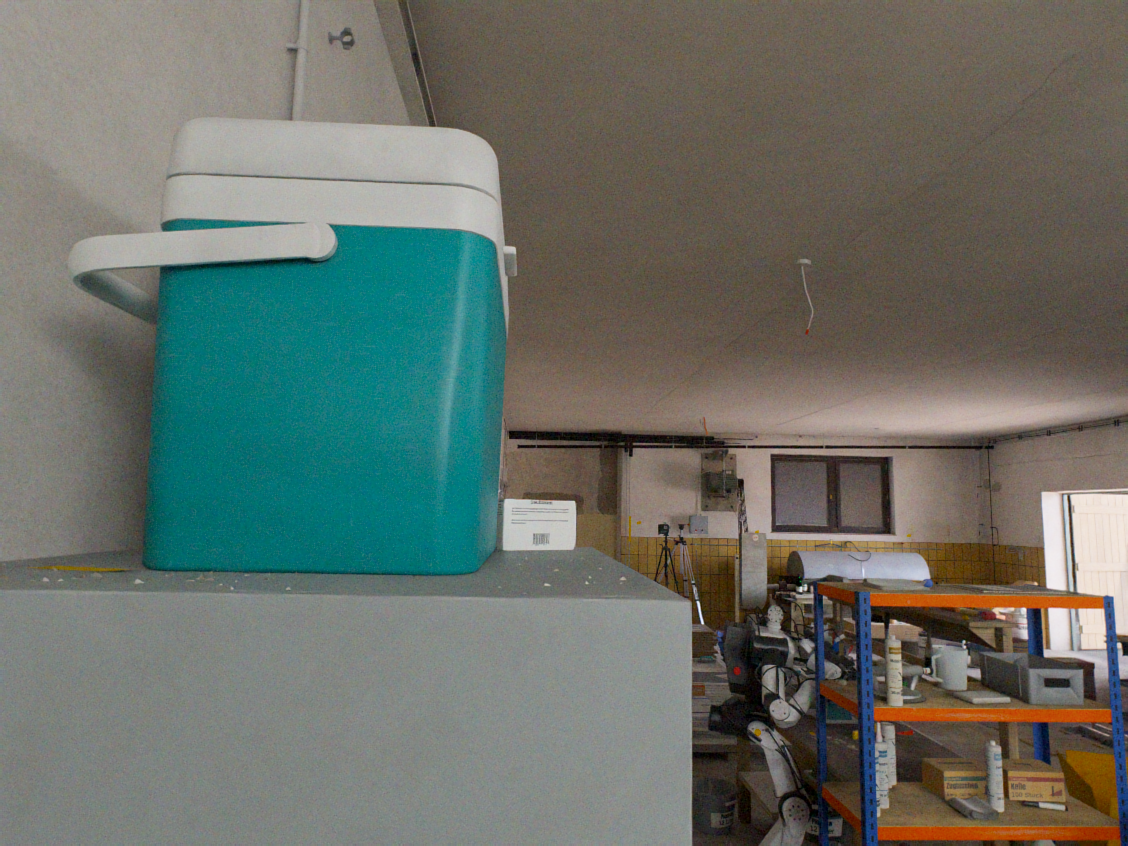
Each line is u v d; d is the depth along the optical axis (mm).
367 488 513
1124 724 6701
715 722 3218
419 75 2283
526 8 2010
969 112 2475
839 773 2983
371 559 508
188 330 518
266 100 1113
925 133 2616
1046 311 4788
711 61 2227
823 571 10915
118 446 737
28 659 376
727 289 4466
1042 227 3427
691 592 11800
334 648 384
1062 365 6417
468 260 538
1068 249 3695
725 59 2216
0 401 571
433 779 378
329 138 541
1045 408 8852
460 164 543
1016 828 2381
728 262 3990
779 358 6377
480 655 387
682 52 2187
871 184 3024
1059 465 10472
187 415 512
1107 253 3738
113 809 369
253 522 507
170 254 509
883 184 3021
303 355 521
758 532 11988
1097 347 5735
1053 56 2169
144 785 371
